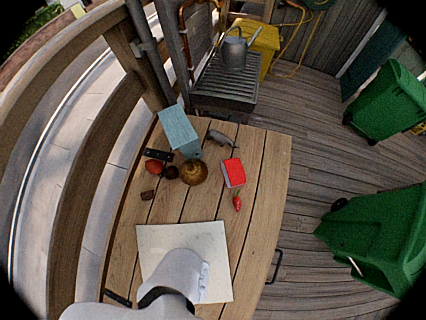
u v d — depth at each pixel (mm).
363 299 662
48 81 159
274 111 1310
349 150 1154
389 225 390
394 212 409
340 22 829
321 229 890
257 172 521
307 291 789
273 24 1169
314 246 912
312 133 1223
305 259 885
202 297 370
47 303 179
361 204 686
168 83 539
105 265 475
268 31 1038
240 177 474
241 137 568
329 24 910
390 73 599
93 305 121
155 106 661
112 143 454
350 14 695
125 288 391
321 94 1389
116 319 106
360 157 1125
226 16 1175
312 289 790
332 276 805
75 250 326
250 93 850
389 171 1052
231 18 1247
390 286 310
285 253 917
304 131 1232
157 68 449
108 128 417
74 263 314
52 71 159
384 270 308
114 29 272
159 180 529
